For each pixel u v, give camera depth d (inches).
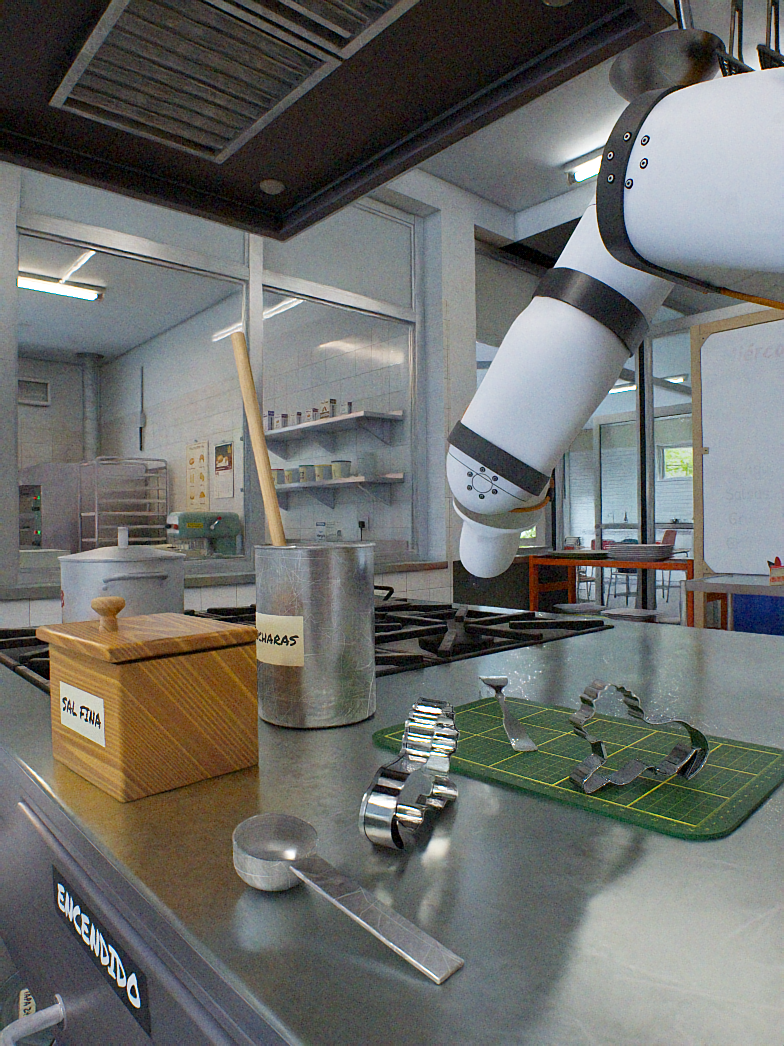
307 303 174.01
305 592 21.89
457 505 23.21
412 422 138.53
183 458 229.19
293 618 21.94
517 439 18.71
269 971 9.83
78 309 212.51
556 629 45.46
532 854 13.38
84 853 14.57
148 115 57.36
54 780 17.50
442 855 13.41
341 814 15.43
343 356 163.13
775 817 14.68
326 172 69.72
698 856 13.07
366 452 157.22
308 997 9.26
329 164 68.12
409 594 129.64
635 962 9.88
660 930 10.67
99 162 65.69
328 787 17.06
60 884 15.80
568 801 15.71
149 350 250.02
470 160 128.45
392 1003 9.13
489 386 18.59
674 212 11.53
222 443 207.98
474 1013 8.90
